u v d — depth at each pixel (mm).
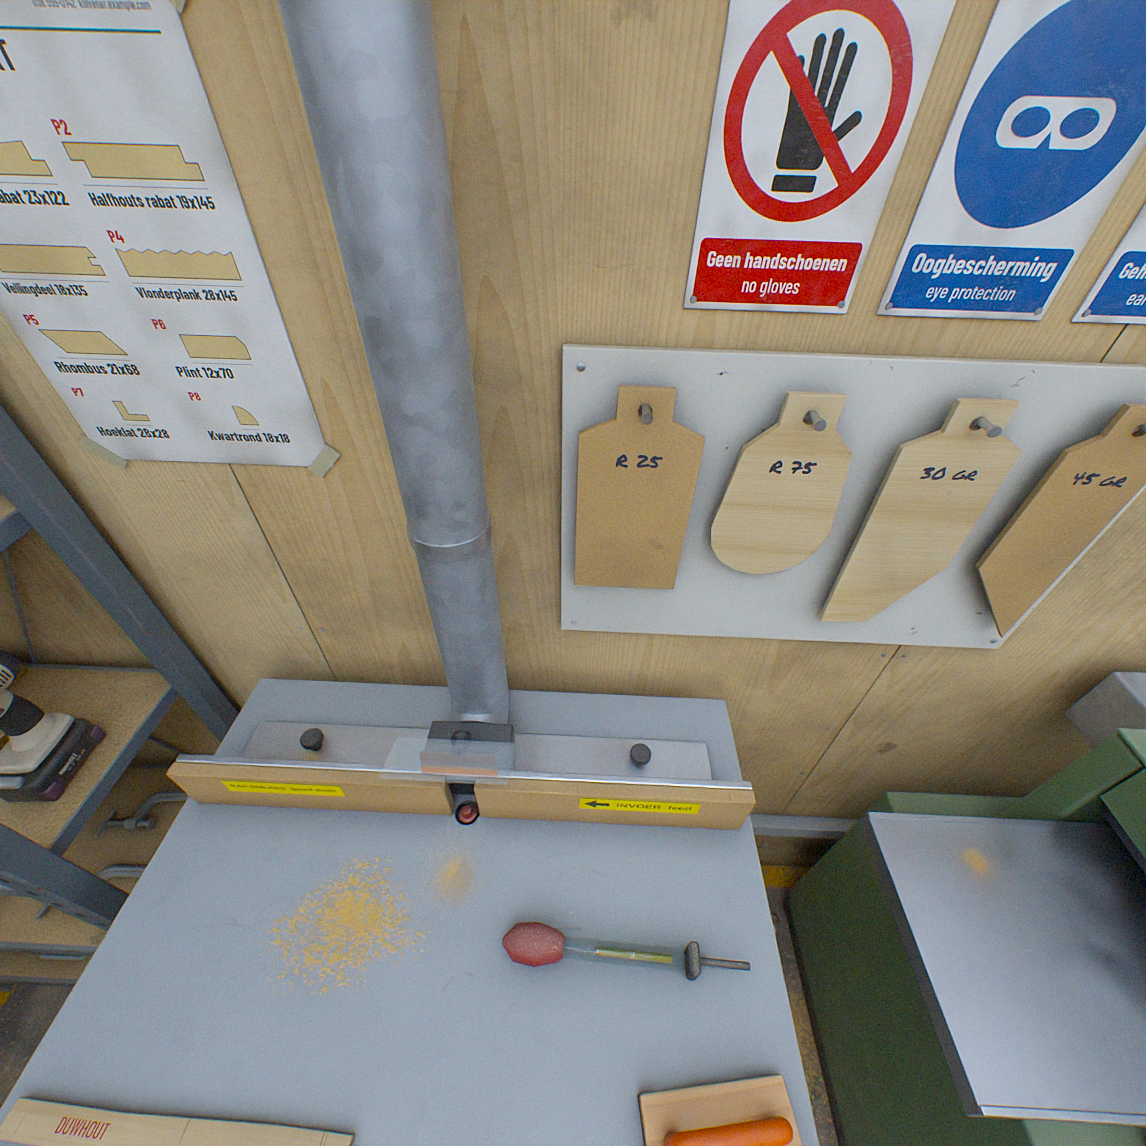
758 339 522
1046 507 599
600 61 391
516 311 513
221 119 423
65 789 761
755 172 430
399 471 486
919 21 369
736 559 671
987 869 717
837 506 609
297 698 864
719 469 612
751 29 375
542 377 557
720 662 878
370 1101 516
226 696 1012
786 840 1383
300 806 723
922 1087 839
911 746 1036
